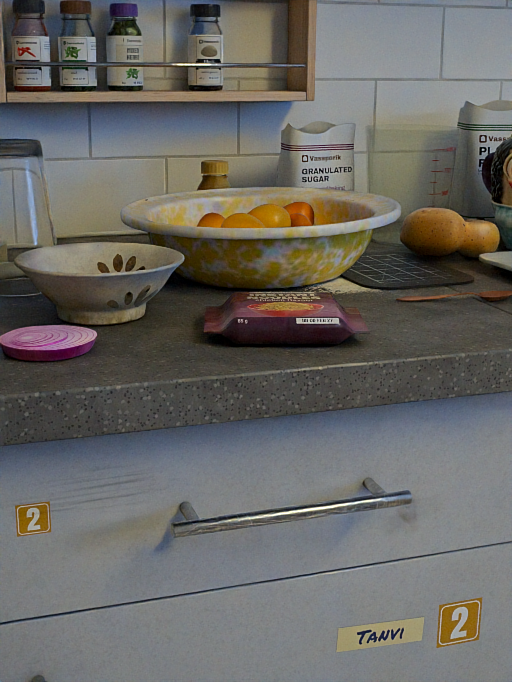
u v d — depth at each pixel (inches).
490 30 55.64
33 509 29.72
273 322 31.43
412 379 30.95
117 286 32.80
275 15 51.58
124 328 33.86
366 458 33.03
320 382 29.95
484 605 36.29
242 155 52.98
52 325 32.41
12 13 47.53
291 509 30.74
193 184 52.55
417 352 31.33
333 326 31.45
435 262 44.73
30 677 31.20
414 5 53.84
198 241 38.33
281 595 33.37
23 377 28.53
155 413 28.51
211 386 28.85
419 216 45.06
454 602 35.79
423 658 36.04
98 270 37.10
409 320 35.22
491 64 56.21
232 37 51.17
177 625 32.40
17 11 45.89
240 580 32.71
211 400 28.96
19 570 30.14
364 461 33.03
